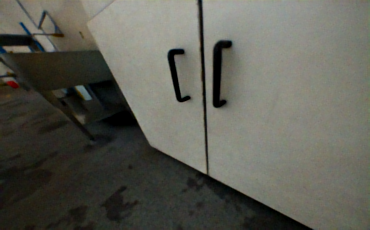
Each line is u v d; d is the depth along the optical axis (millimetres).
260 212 499
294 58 171
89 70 870
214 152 431
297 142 240
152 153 885
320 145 220
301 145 239
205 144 436
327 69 159
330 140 206
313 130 211
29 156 1004
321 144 218
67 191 676
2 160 993
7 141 1281
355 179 220
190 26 224
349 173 220
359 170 208
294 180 302
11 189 727
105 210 567
